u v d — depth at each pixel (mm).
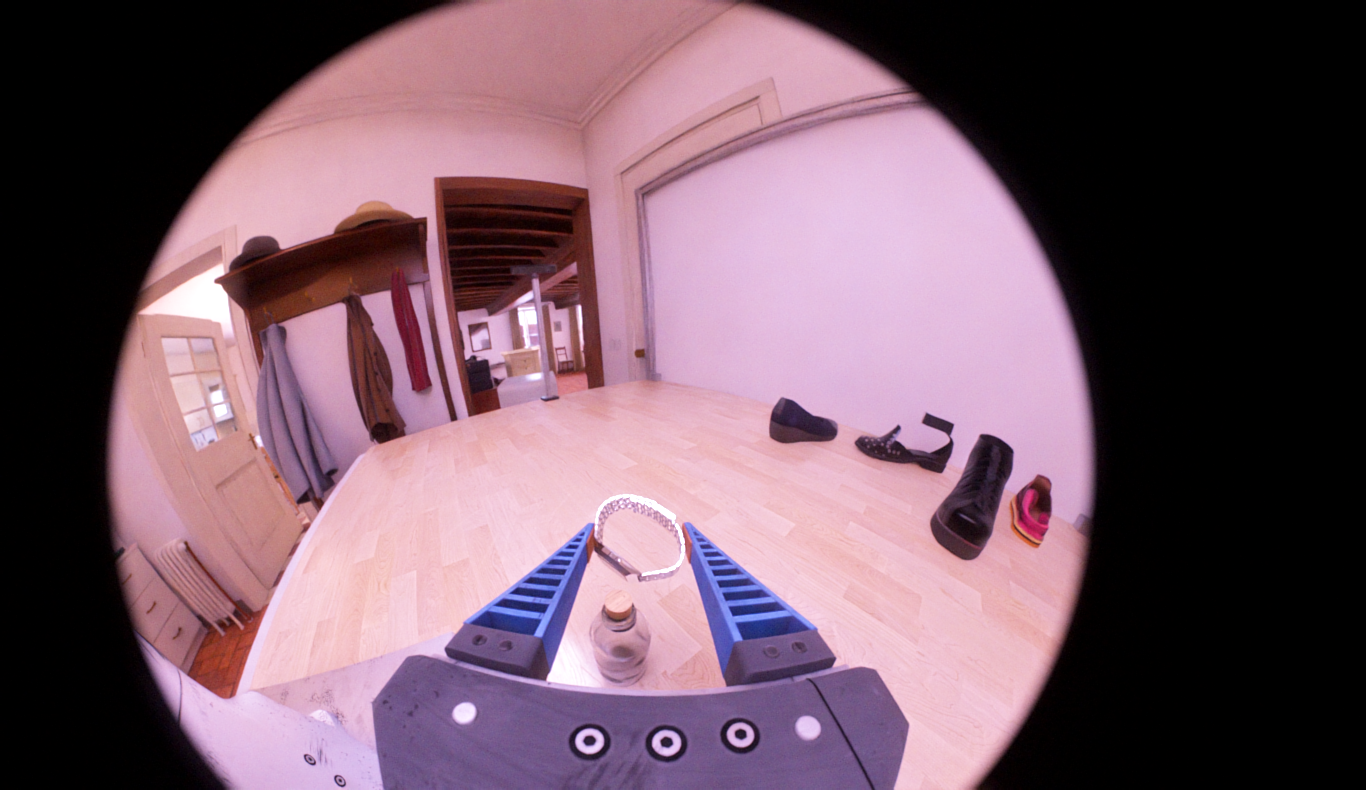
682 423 670
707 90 397
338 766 55
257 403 624
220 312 1050
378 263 825
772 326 707
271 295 559
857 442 460
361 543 318
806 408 708
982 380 238
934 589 152
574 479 454
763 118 365
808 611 190
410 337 992
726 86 344
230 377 903
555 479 459
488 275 3350
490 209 1527
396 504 417
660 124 631
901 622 143
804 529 287
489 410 2589
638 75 492
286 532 1406
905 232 260
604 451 548
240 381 2252
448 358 1242
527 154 913
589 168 1083
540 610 88
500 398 1558
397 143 550
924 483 316
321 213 542
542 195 1105
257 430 2732
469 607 234
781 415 499
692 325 985
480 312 6572
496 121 716
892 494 310
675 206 775
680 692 52
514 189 988
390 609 222
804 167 359
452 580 265
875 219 303
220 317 1118
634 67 450
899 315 373
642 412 779
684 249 850
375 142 485
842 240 405
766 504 344
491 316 6754
